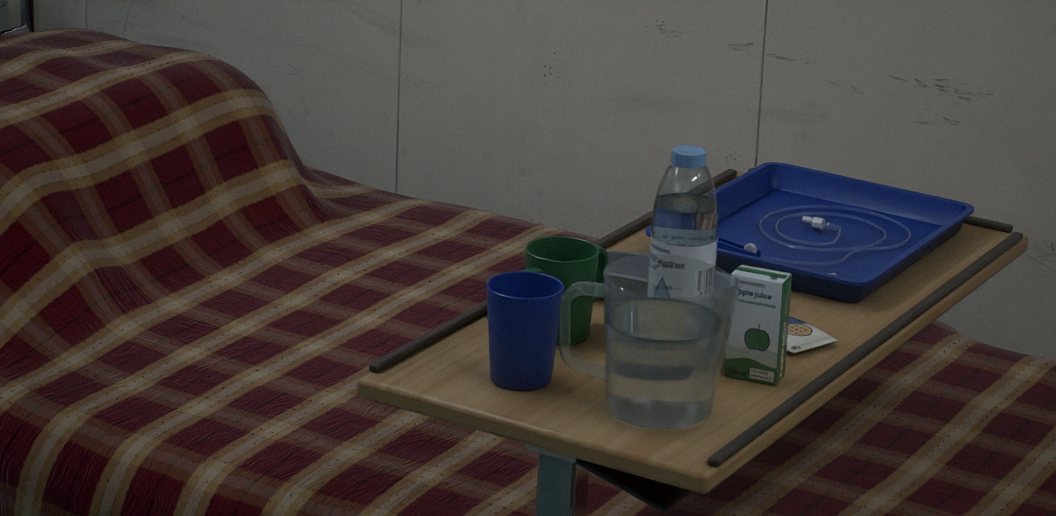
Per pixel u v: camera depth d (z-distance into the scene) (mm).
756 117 3744
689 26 3762
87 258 3323
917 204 3056
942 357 3356
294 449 2971
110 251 3389
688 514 2874
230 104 3668
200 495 2906
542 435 2429
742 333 2556
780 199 3097
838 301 2792
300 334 3298
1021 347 3628
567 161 3913
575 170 3909
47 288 3263
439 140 4014
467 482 2915
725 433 2445
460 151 4000
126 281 3363
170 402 3075
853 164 3687
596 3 3827
